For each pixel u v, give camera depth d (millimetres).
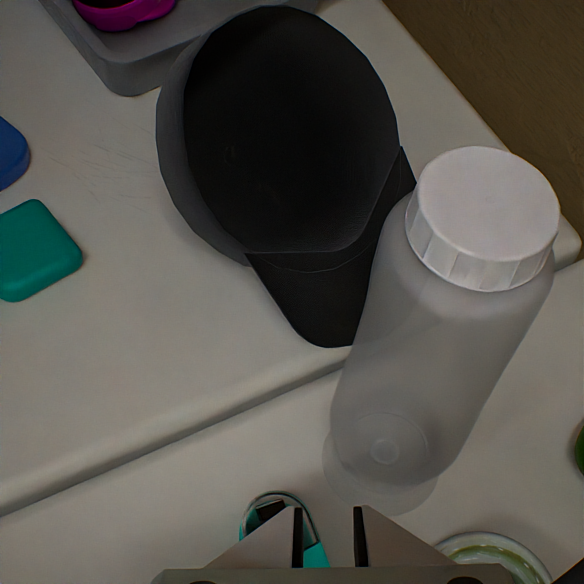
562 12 1029
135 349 712
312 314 699
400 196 739
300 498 663
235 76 765
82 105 835
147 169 803
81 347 709
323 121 785
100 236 763
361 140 774
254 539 218
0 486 647
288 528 226
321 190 791
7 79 843
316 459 680
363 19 928
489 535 636
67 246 728
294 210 791
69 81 848
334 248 756
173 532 641
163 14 882
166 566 628
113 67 804
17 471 652
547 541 662
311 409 700
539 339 751
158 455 671
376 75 732
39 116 823
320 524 654
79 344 710
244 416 694
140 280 744
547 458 697
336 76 761
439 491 675
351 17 928
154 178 799
